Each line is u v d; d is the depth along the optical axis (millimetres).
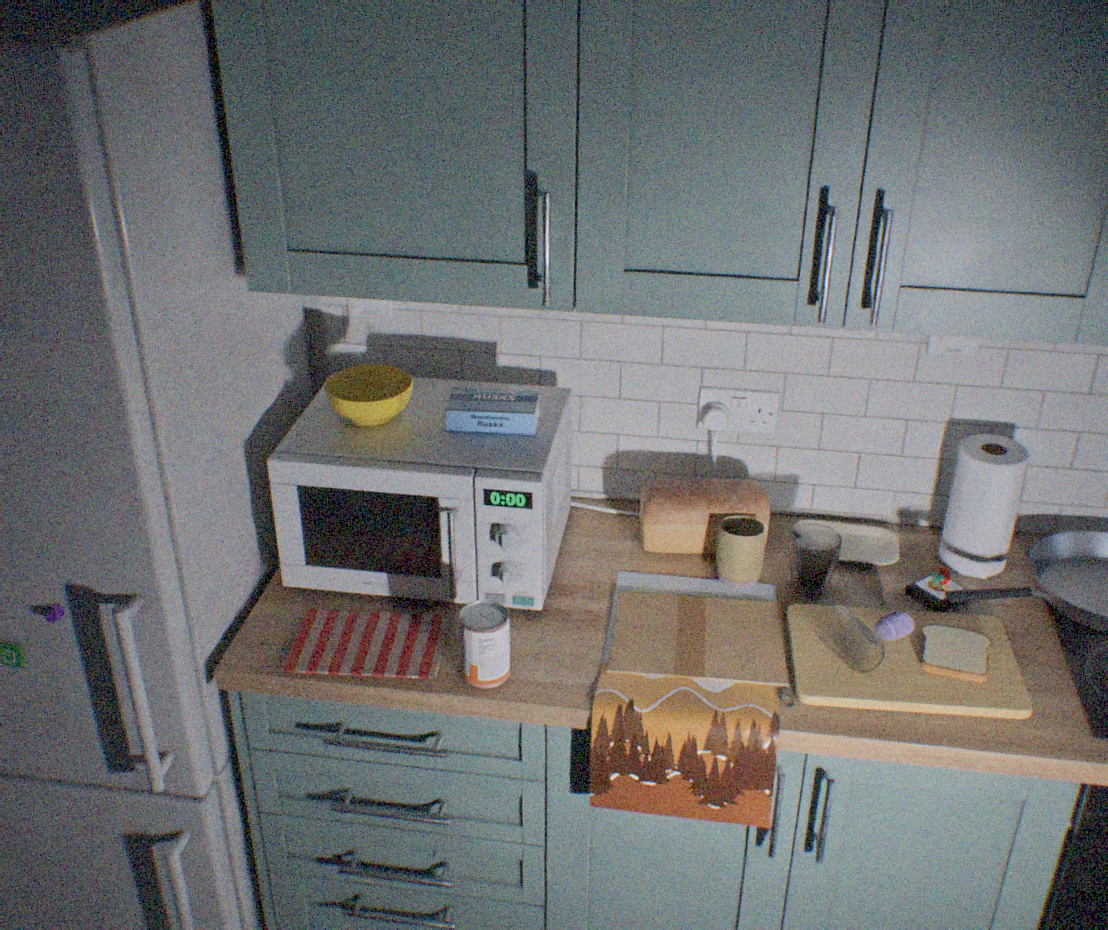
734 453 2222
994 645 1883
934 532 2206
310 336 2246
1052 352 2037
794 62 1575
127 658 1697
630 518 2241
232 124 1724
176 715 1822
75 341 1527
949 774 1760
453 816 1965
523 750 1864
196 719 1848
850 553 2130
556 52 1607
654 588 2039
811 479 2224
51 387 1566
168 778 1892
